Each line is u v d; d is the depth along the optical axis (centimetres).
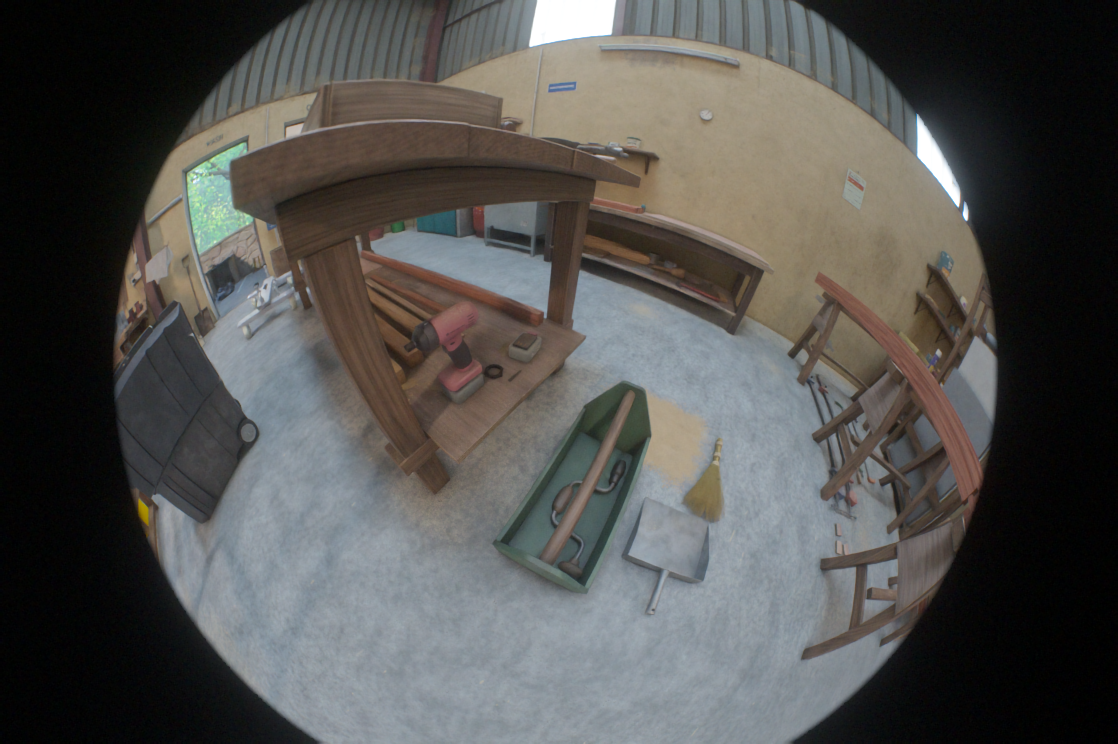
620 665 28.6
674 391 100.2
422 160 15.0
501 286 157.7
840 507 51.3
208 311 81.9
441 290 96.8
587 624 37.9
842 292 81.2
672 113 118.4
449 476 64.1
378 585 36.1
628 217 144.0
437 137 13.1
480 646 31.0
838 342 130.7
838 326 125.6
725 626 32.1
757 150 100.5
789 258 133.8
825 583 29.4
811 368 110.0
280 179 5.5
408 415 41.0
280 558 27.3
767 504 60.3
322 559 34.6
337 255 19.5
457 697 18.1
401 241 250.3
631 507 62.6
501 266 186.6
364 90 6.7
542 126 177.7
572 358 109.3
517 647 32.2
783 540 48.7
